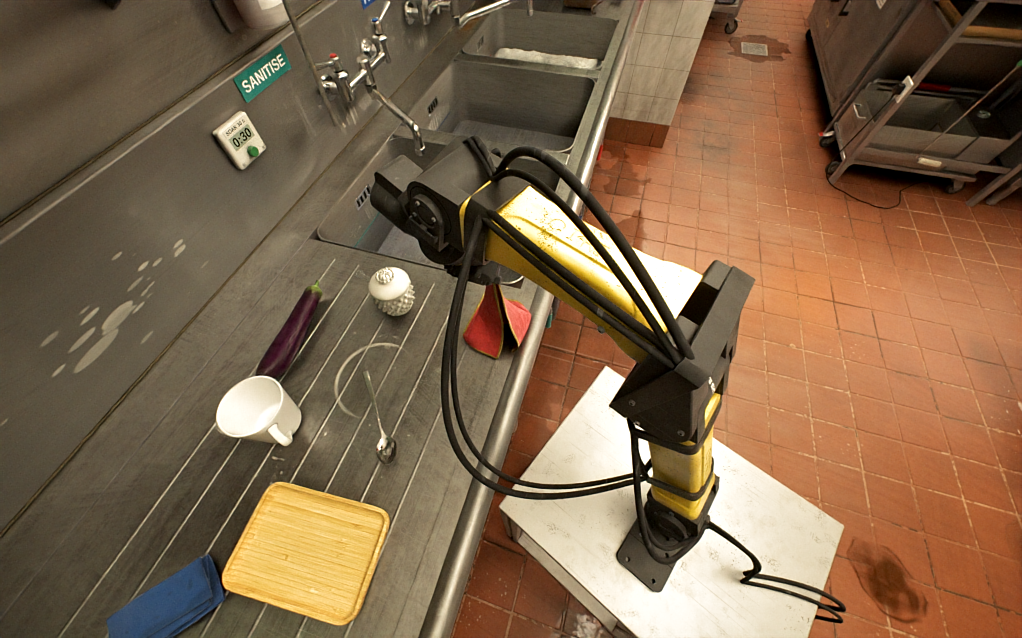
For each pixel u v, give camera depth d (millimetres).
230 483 592
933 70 2047
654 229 2053
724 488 600
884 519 1295
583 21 1505
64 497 583
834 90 2398
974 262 1880
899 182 2212
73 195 542
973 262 1880
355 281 803
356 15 973
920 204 2108
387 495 577
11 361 523
